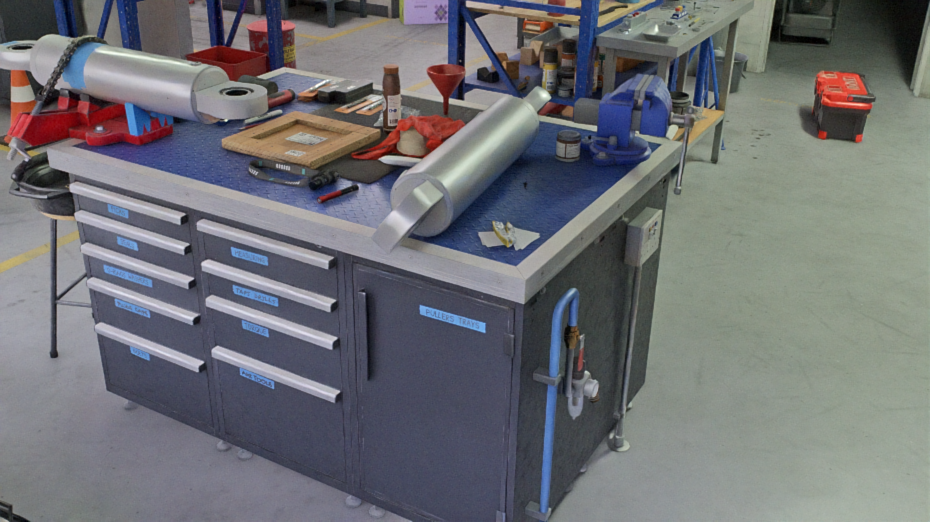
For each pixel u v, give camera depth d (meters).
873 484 2.797
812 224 4.484
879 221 4.530
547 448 2.267
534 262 2.052
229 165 2.550
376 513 2.633
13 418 3.013
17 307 3.648
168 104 2.530
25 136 2.587
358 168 2.536
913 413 3.123
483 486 2.330
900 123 5.895
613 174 2.539
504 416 2.208
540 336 2.185
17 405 3.076
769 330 3.590
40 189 2.965
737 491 2.759
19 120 2.606
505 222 2.246
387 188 2.423
